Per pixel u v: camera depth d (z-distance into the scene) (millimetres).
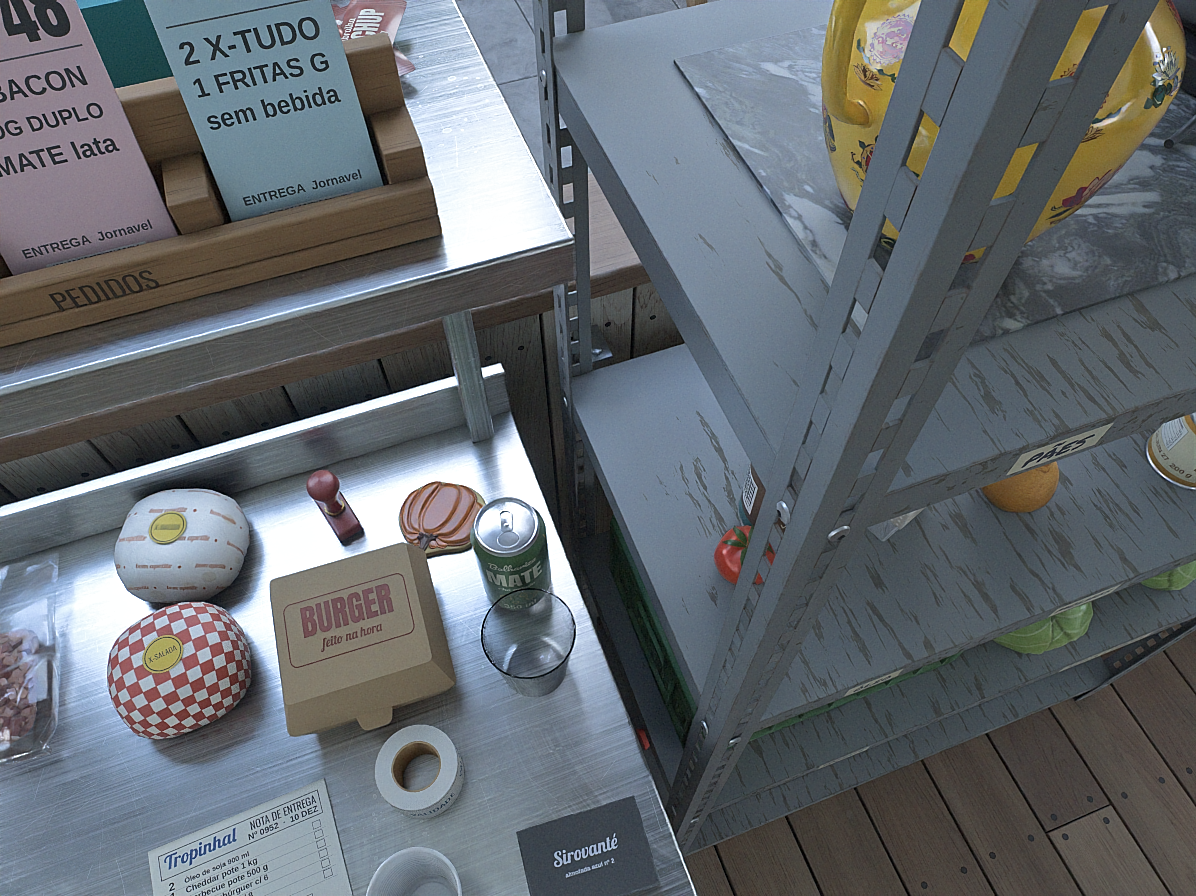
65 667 797
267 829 718
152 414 831
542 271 426
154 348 382
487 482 901
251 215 391
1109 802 1559
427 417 906
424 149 453
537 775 742
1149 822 1531
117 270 371
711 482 877
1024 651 1148
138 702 720
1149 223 504
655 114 567
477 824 721
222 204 399
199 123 367
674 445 902
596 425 917
